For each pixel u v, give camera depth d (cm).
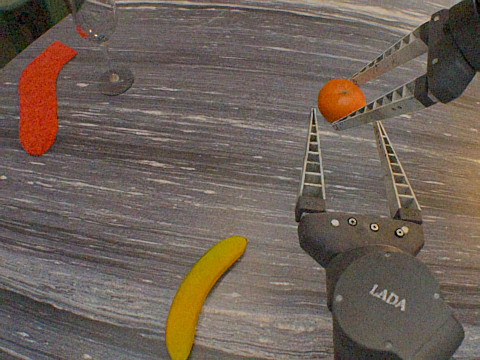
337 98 41.9
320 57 63.2
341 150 55.2
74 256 47.7
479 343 42.4
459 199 51.9
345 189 52.4
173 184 52.5
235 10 68.4
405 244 29.7
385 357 18.4
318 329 44.2
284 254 48.4
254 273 47.3
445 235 49.4
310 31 66.1
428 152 55.3
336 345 21.9
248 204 51.3
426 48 35.8
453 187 52.7
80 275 46.6
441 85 29.3
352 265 21.3
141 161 54.0
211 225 50.0
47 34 66.4
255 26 66.4
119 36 65.4
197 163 53.9
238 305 45.5
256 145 55.3
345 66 62.5
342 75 61.6
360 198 51.9
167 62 62.3
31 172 53.0
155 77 60.8
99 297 45.4
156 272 47.1
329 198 51.8
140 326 44.0
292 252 48.5
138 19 67.4
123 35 65.5
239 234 49.5
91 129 56.4
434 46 31.1
